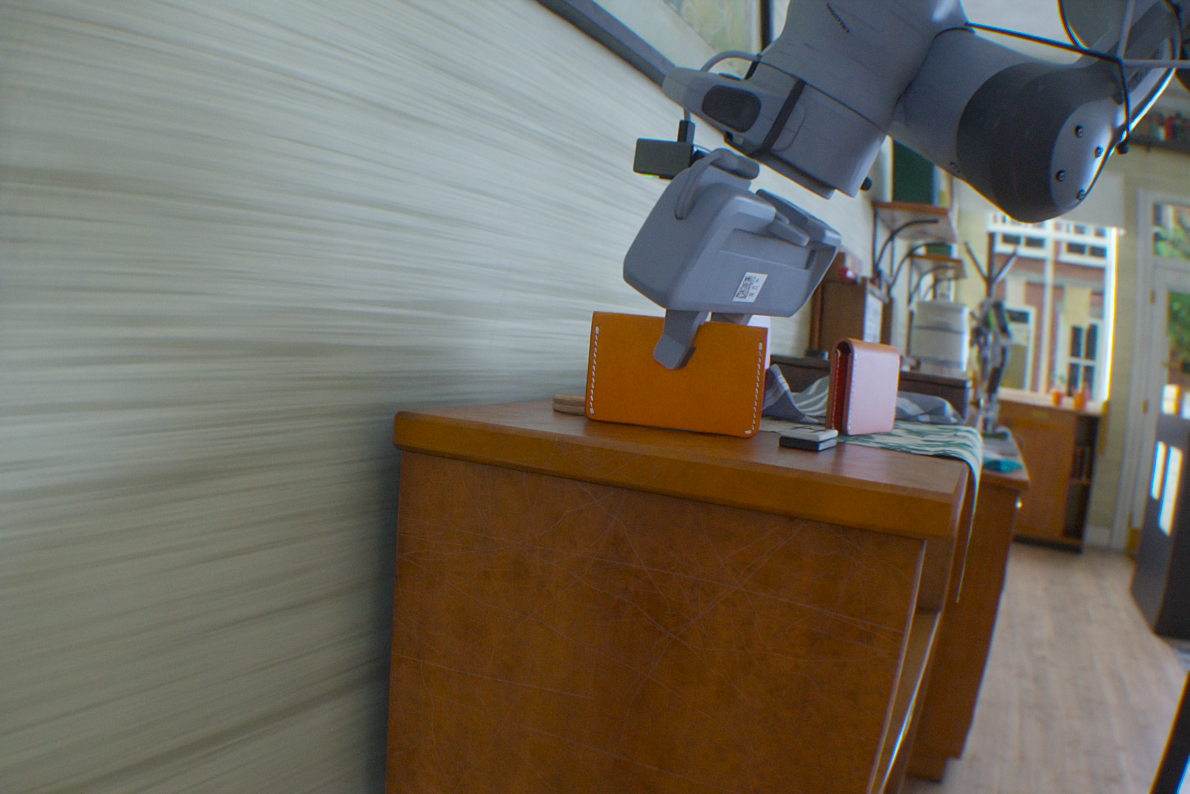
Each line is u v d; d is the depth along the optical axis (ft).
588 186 2.525
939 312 8.672
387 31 1.706
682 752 1.564
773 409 2.317
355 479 1.858
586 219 2.541
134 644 1.424
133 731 1.437
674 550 1.544
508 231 2.204
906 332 10.143
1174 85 14.316
